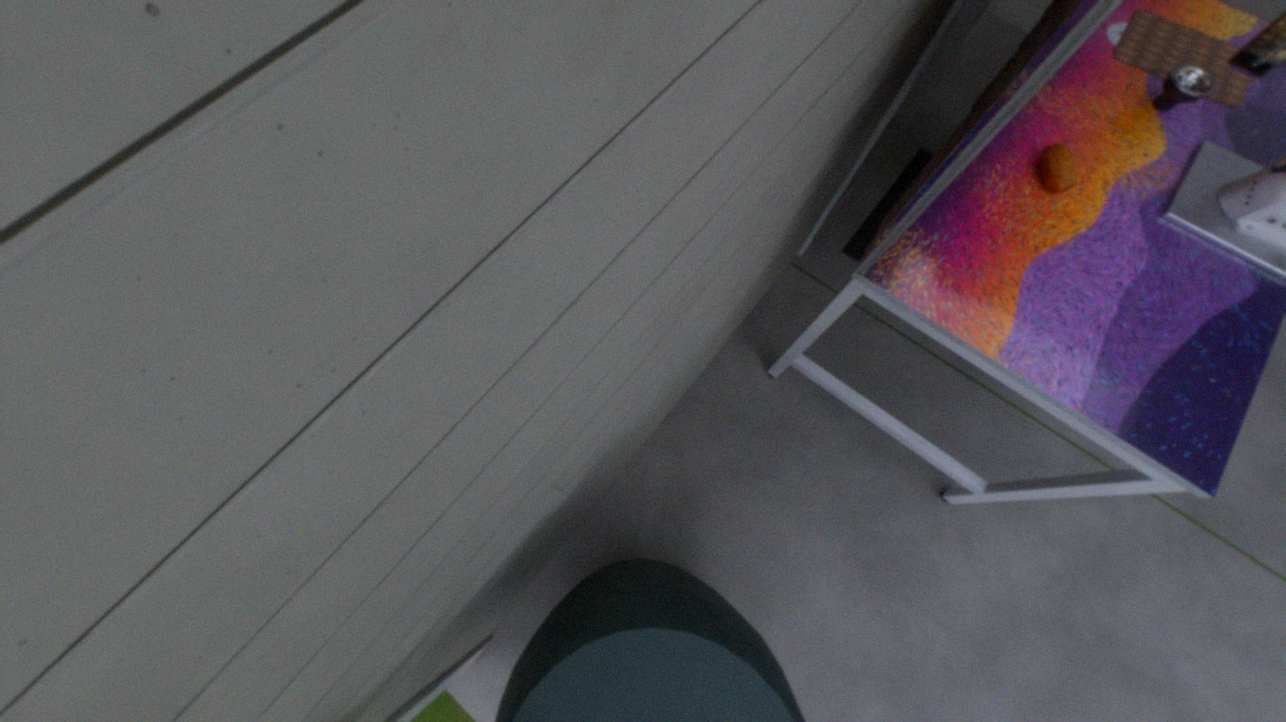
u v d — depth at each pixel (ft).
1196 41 4.214
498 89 0.542
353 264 0.531
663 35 0.736
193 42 0.313
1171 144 3.827
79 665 0.575
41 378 0.361
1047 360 3.190
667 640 2.234
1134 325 3.281
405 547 1.235
